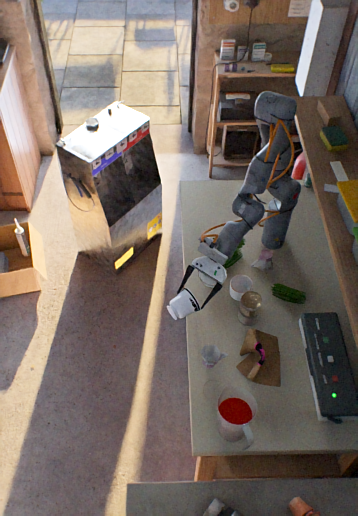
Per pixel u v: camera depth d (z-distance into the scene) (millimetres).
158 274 3128
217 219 2179
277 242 2046
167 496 1540
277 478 2094
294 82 3369
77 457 2456
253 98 3307
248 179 1598
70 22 4991
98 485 2379
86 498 2344
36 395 2647
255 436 1612
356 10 1801
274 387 1714
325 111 1819
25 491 2361
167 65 4540
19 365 2749
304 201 2248
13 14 2986
